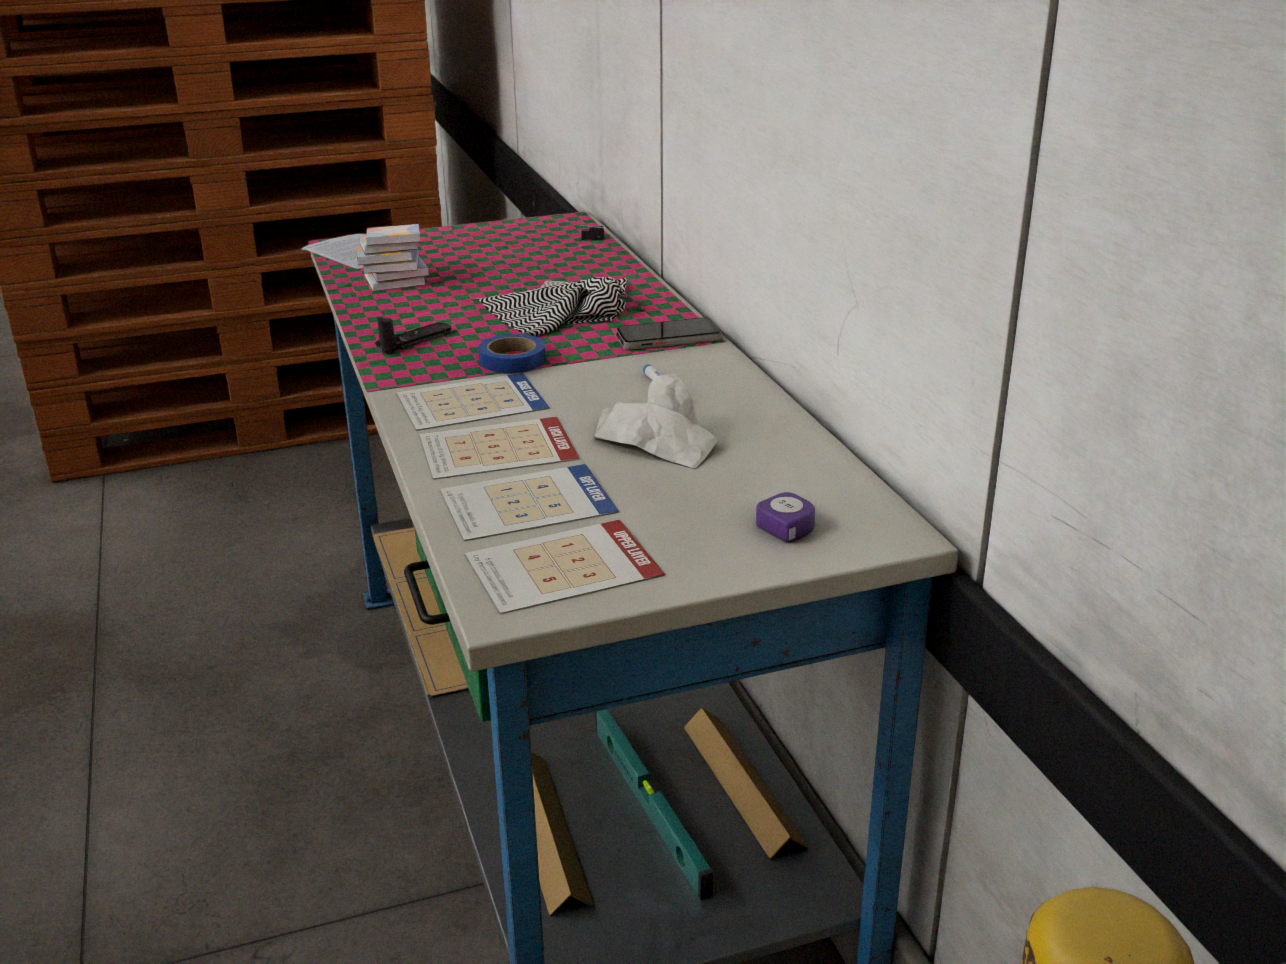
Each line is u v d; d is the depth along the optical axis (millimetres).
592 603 1545
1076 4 1299
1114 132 1276
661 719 2425
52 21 3943
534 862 1669
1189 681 1301
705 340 2266
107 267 3615
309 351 3851
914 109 1620
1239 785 1256
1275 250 1107
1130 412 1321
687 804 2221
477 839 2151
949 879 1864
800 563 1621
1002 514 1578
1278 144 1085
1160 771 1333
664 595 1559
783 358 2127
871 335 1824
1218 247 1169
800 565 1617
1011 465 1542
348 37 3507
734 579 1589
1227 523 1214
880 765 1833
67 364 3641
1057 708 1481
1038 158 1398
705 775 2286
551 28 3122
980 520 1628
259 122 3933
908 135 1644
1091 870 1519
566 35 3011
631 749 2270
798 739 2335
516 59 3494
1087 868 1526
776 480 1816
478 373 2158
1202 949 1349
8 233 3439
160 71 3865
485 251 2733
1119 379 1329
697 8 2236
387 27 3526
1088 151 1318
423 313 2410
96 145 3755
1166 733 1348
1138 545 1342
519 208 3617
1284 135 1078
